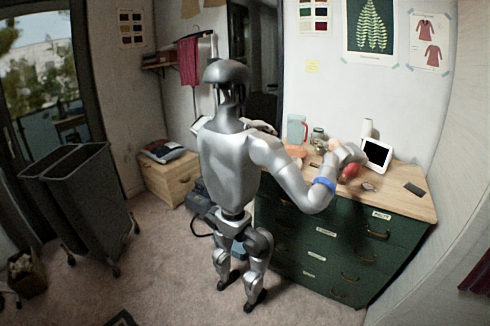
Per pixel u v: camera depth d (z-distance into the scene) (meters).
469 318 0.263
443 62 0.550
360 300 0.772
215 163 0.594
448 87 0.571
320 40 0.926
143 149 1.888
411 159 0.808
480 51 0.295
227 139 0.533
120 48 1.552
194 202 1.694
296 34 0.994
